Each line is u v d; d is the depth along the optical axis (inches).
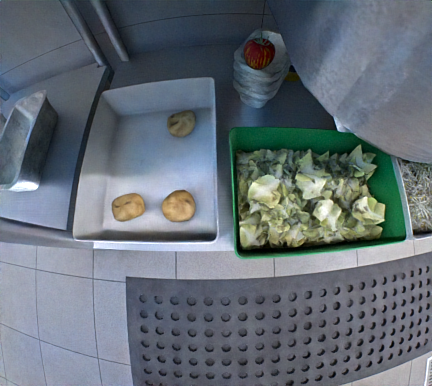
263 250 15.86
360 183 15.24
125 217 15.82
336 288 21.94
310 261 23.07
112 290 23.11
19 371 19.26
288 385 18.81
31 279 23.56
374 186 14.39
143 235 16.76
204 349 20.55
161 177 17.99
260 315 21.74
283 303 21.57
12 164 18.23
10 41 16.02
